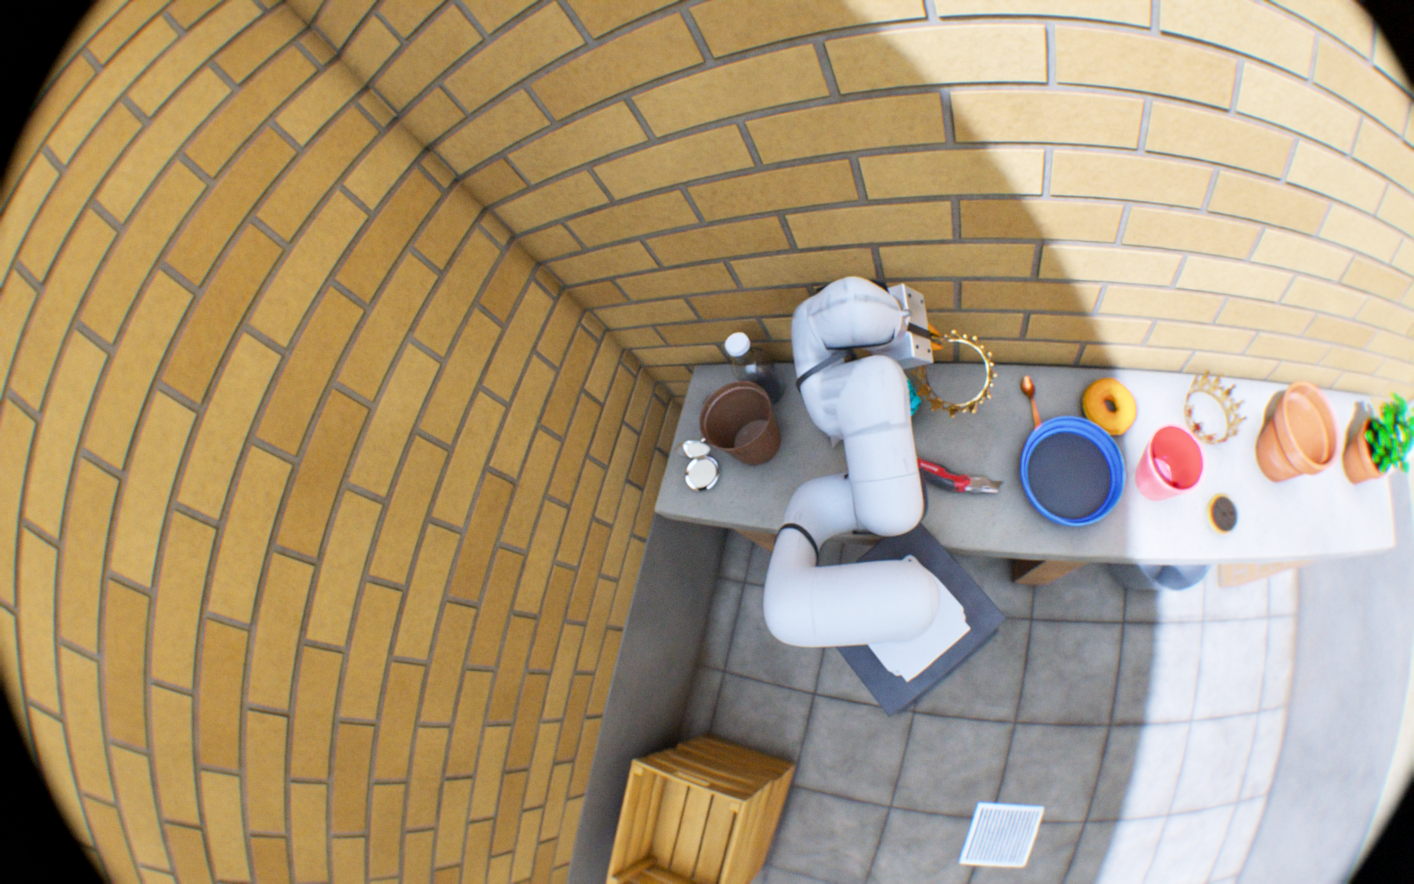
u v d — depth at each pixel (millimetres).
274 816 274
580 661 915
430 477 612
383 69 388
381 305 520
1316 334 320
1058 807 778
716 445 781
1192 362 539
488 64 399
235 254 313
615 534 1029
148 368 225
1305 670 465
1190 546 473
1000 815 840
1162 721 742
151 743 144
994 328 665
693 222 624
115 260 155
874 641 388
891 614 370
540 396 814
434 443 621
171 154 186
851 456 496
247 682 315
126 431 200
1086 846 671
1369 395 290
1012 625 1079
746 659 1345
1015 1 235
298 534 418
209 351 302
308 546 430
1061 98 304
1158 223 370
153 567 223
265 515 377
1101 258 460
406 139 498
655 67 400
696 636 1388
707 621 1449
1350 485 295
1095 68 256
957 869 807
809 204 548
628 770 1055
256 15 200
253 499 363
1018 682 1002
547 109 468
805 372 530
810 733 1170
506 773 695
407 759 514
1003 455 675
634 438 1080
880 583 385
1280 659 577
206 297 287
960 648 552
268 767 300
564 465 878
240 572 337
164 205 202
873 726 1113
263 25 219
